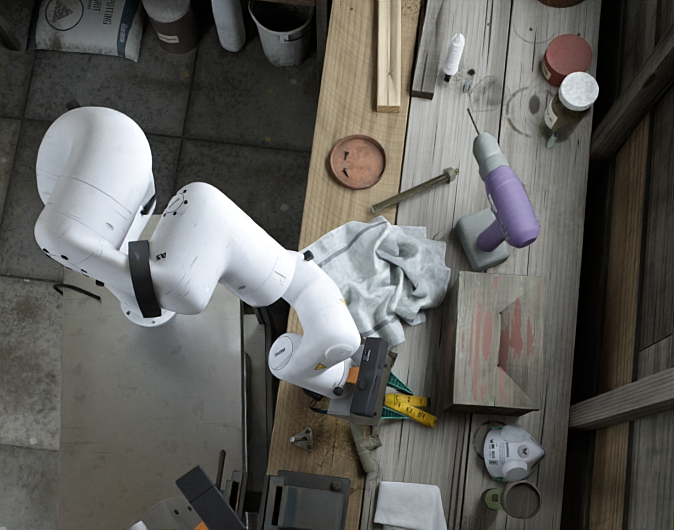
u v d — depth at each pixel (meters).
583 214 1.136
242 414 1.149
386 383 0.991
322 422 1.089
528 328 1.005
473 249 1.087
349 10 1.188
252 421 1.803
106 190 0.598
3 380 1.974
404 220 1.135
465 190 1.142
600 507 1.028
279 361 0.855
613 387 1.033
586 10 1.187
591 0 1.189
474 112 1.161
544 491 1.073
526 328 1.005
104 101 2.092
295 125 2.078
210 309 1.170
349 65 1.174
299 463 1.080
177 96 2.093
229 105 2.088
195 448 1.137
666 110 0.971
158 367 1.156
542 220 1.134
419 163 1.149
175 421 1.143
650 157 1.008
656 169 0.982
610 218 1.140
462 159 1.150
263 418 1.804
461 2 1.190
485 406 0.993
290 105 2.087
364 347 0.892
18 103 2.093
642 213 0.997
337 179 1.134
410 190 1.119
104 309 1.171
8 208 2.046
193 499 0.560
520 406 0.989
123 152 0.602
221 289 1.174
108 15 2.059
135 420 1.144
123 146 0.601
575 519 1.118
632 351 0.971
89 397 1.150
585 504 1.076
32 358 1.981
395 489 1.056
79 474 1.132
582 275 1.246
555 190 1.142
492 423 1.088
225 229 0.624
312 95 2.091
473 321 1.006
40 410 1.961
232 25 1.985
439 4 1.166
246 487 0.961
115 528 1.119
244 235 0.644
